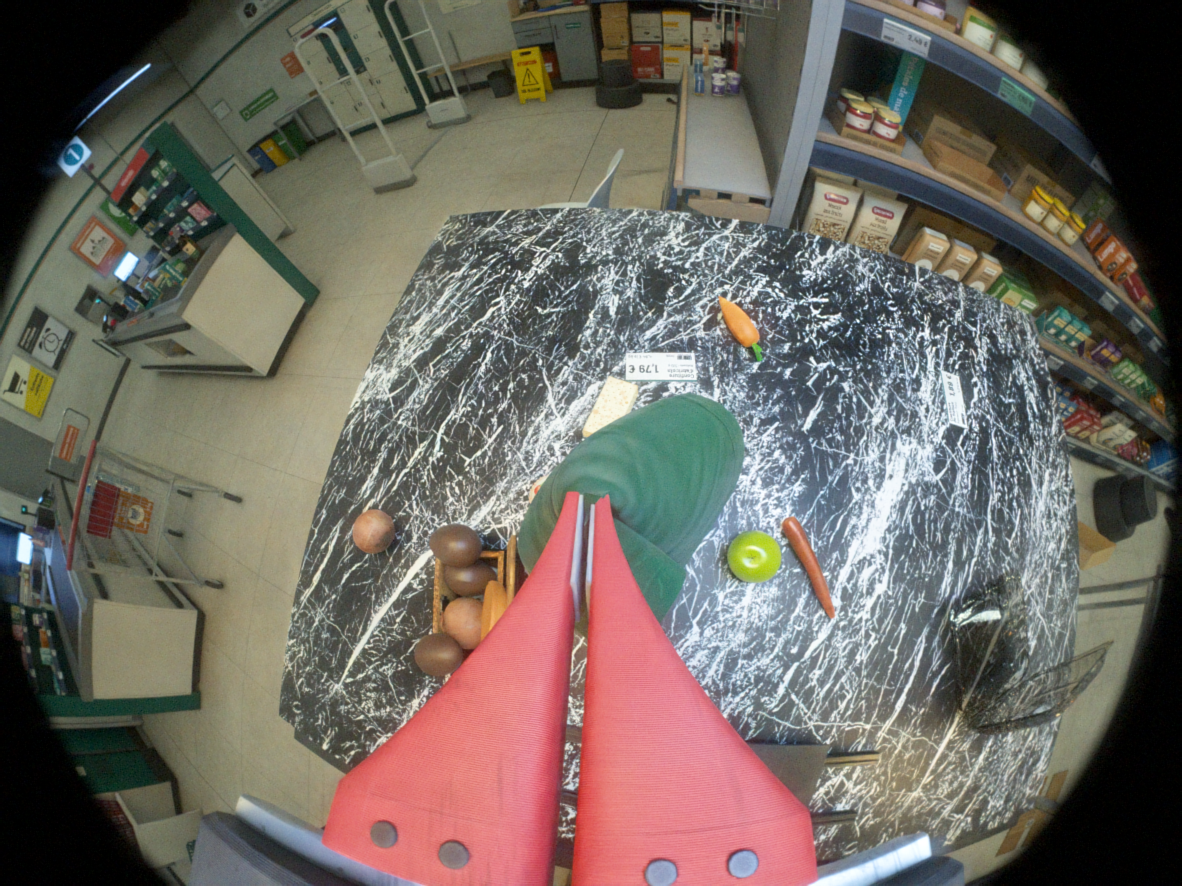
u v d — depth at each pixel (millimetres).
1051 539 383
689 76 1060
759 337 628
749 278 675
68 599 751
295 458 1731
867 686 411
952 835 236
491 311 734
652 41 2218
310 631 567
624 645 62
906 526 479
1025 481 439
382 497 633
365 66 2507
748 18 789
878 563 471
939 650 397
